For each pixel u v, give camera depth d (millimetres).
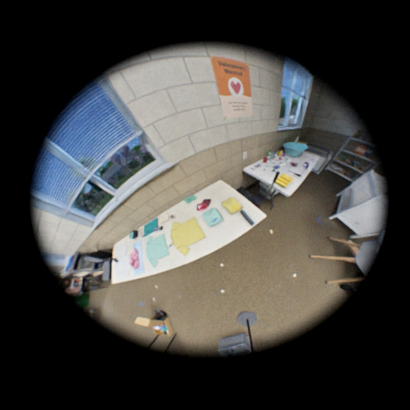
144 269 525
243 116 512
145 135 414
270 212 1234
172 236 711
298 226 903
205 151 690
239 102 387
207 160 777
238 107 426
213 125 515
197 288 767
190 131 491
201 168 818
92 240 558
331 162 957
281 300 367
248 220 588
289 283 478
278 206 1243
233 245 1103
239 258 951
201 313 473
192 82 194
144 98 184
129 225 828
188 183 881
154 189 718
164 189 782
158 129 379
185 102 299
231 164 966
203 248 579
